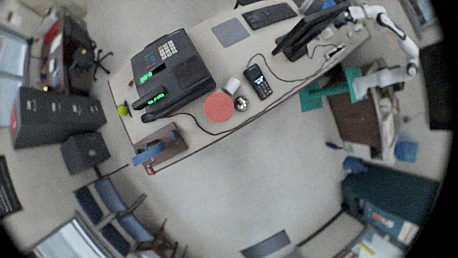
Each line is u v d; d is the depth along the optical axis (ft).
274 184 5.503
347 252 2.310
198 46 2.611
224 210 5.424
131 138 2.501
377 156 3.415
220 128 2.522
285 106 5.712
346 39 2.676
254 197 5.466
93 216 3.129
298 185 5.489
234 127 2.523
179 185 5.494
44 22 2.838
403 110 2.142
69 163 3.631
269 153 5.592
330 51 2.522
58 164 3.222
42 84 3.163
